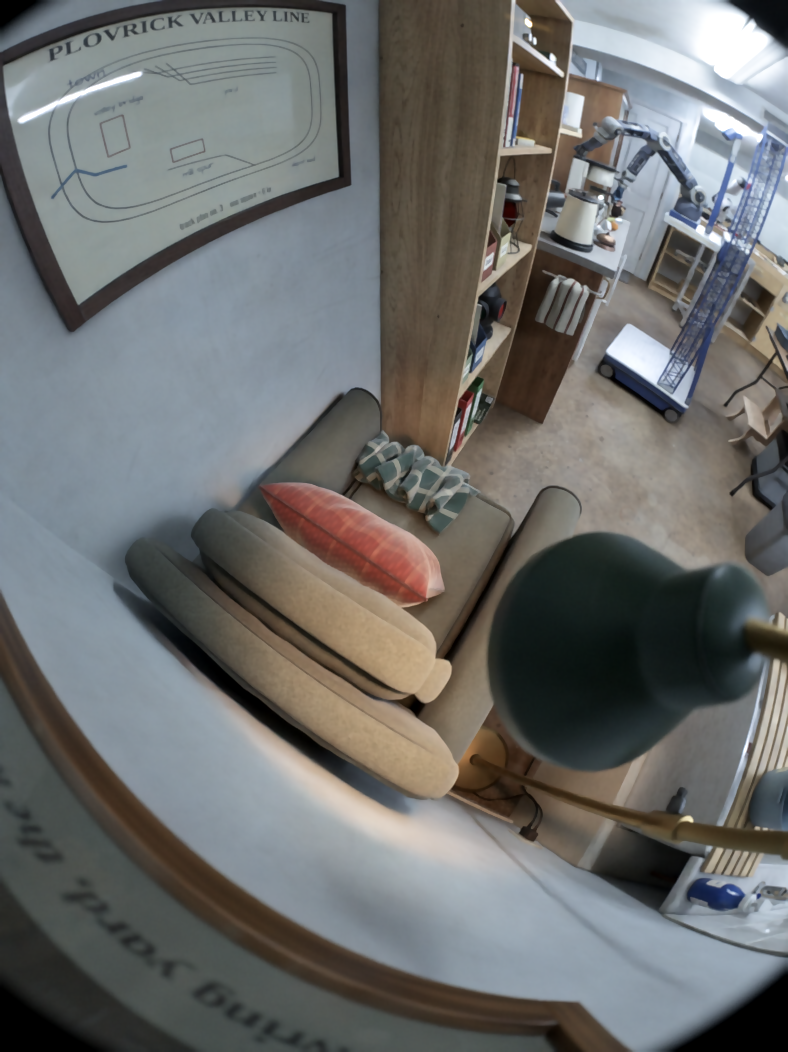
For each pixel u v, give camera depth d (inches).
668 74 23.12
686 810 15.17
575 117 38.48
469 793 41.12
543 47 17.61
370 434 43.93
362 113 20.41
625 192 94.89
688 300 106.80
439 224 29.29
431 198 27.34
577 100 34.87
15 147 4.90
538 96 24.75
